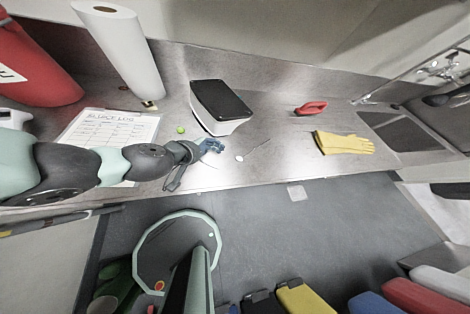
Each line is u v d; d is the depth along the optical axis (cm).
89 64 39.6
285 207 118.9
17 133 7.9
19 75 25.8
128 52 28.1
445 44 47.9
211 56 41.5
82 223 70.1
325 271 98.6
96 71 42.0
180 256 69.2
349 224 122.8
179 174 22.2
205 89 33.8
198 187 31.0
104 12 23.1
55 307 55.0
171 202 102.2
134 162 12.6
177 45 37.3
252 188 122.2
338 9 34.1
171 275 59.7
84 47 35.2
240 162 37.2
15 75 25.5
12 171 6.4
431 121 77.4
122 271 68.0
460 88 41.8
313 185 138.0
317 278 95.2
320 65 50.8
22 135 8.0
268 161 39.4
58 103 33.9
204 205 105.9
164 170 14.9
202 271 49.7
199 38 37.0
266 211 113.5
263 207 114.8
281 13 33.6
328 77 56.2
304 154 44.0
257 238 101.1
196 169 33.4
